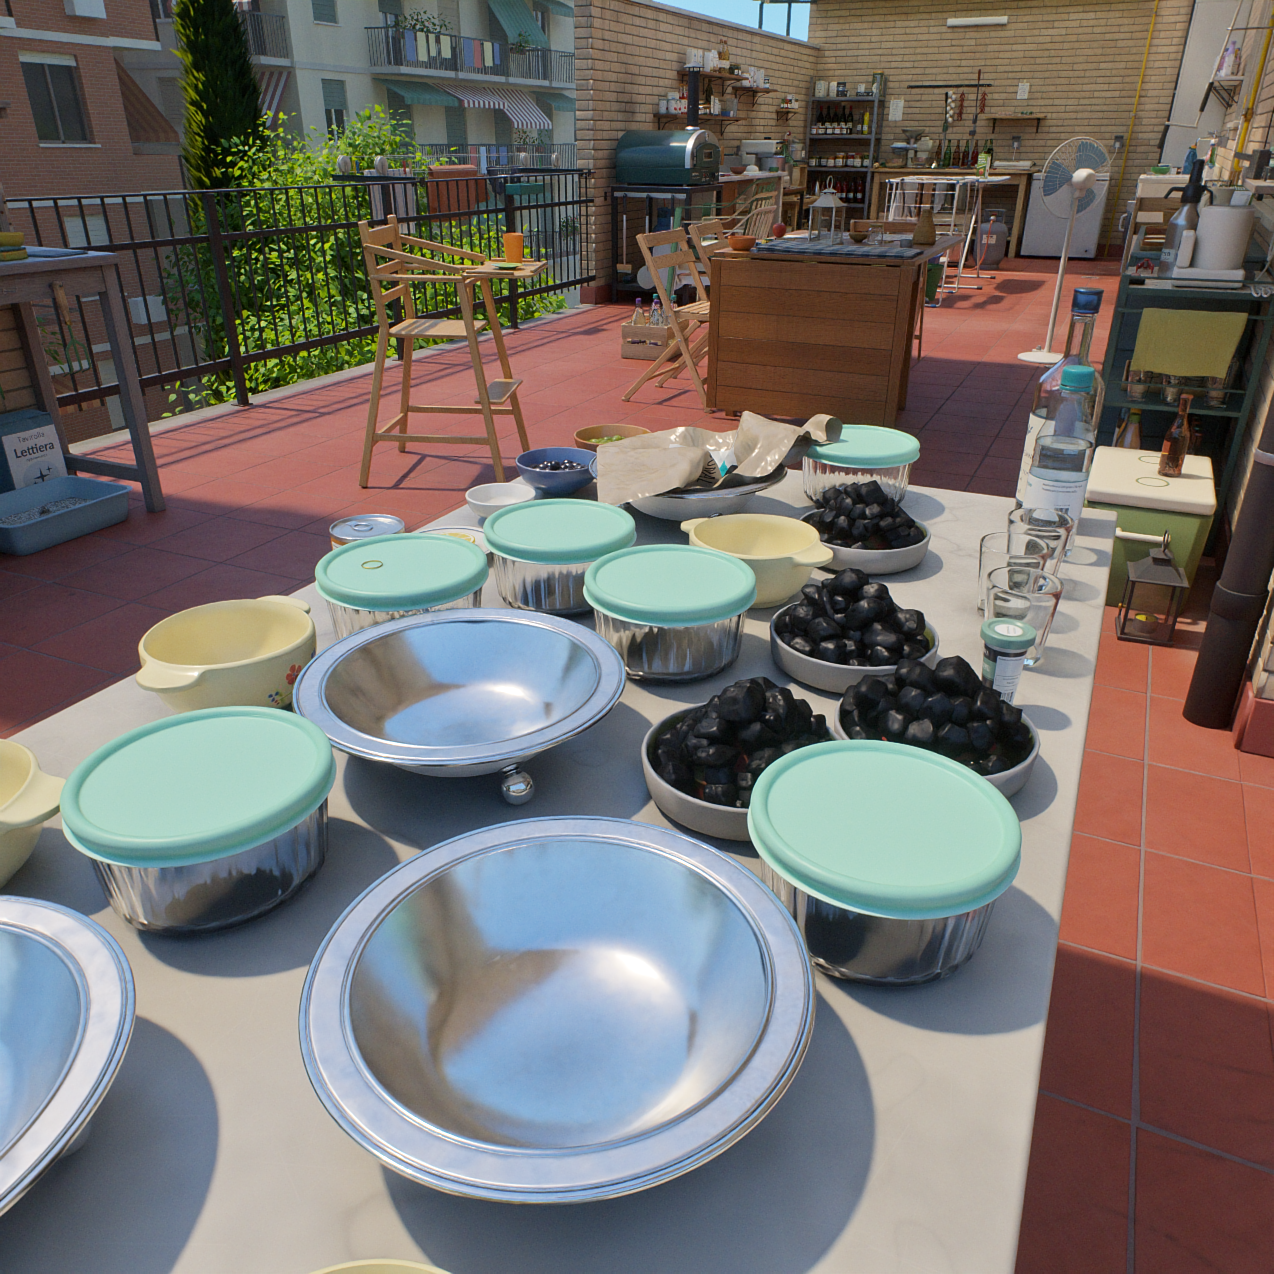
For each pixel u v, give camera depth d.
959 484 3.993
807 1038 0.478
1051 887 0.681
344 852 0.709
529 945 0.598
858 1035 0.568
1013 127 11.467
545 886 0.609
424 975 0.558
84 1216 0.473
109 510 3.468
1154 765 2.207
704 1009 0.549
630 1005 0.569
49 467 3.609
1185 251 3.056
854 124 12.117
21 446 3.505
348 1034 0.479
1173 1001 1.607
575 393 5.372
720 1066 0.497
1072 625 1.048
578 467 1.421
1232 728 2.332
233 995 0.592
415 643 0.876
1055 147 11.375
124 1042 0.475
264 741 0.686
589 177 7.830
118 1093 0.532
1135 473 2.948
